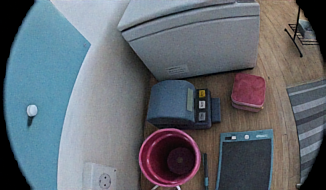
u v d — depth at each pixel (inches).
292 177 26.12
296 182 24.33
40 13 6.58
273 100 15.06
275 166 11.65
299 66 39.37
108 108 15.25
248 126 15.22
